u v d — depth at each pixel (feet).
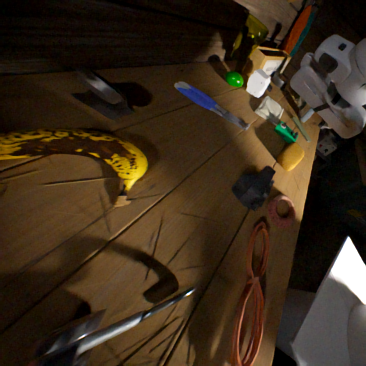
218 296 0.632
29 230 0.463
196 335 0.541
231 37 1.692
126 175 0.630
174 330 0.519
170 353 0.496
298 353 0.827
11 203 0.470
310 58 0.793
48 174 0.546
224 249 0.741
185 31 1.179
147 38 0.988
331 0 3.599
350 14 3.650
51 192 0.527
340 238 4.822
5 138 0.482
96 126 0.712
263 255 0.834
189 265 0.634
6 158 0.495
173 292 0.566
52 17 0.634
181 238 0.667
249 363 0.532
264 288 0.748
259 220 0.938
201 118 1.123
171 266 0.601
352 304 1.205
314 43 4.224
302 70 0.834
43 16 0.615
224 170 0.991
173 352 0.494
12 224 0.452
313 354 0.865
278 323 0.703
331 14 3.750
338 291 1.195
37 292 0.418
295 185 1.333
